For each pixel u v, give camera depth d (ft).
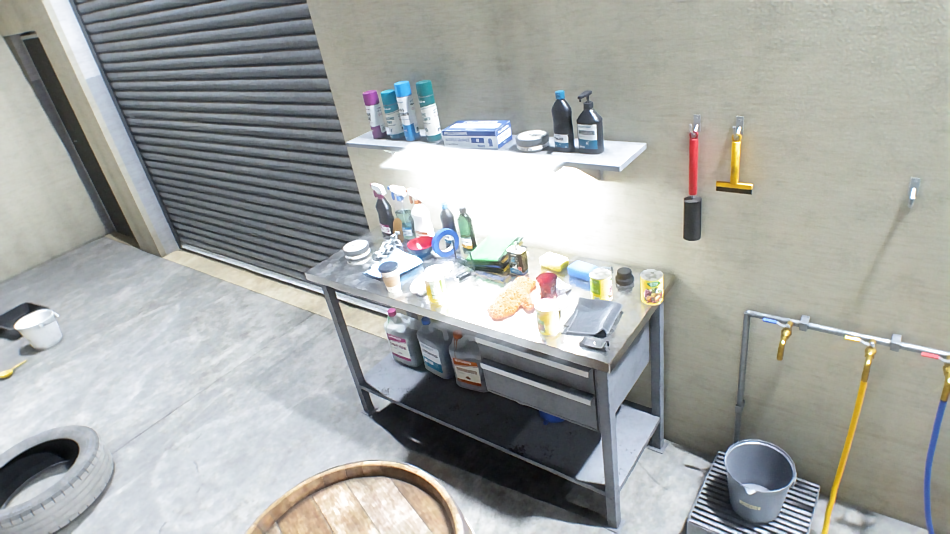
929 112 4.762
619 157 6.156
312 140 11.165
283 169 12.260
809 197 5.671
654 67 5.960
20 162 17.535
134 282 16.106
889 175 5.164
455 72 7.503
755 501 6.461
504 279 7.524
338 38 8.456
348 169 10.907
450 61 7.464
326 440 9.529
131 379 11.937
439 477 8.502
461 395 9.017
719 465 7.493
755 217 6.093
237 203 14.149
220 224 15.278
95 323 14.341
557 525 7.510
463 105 7.690
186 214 16.296
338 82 8.918
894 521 6.796
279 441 9.673
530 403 7.122
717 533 6.695
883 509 6.858
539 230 7.966
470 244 8.265
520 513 7.756
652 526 7.281
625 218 7.056
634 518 7.421
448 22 7.189
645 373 8.084
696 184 6.182
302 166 11.722
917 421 6.094
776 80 5.344
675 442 8.394
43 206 18.239
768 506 6.471
